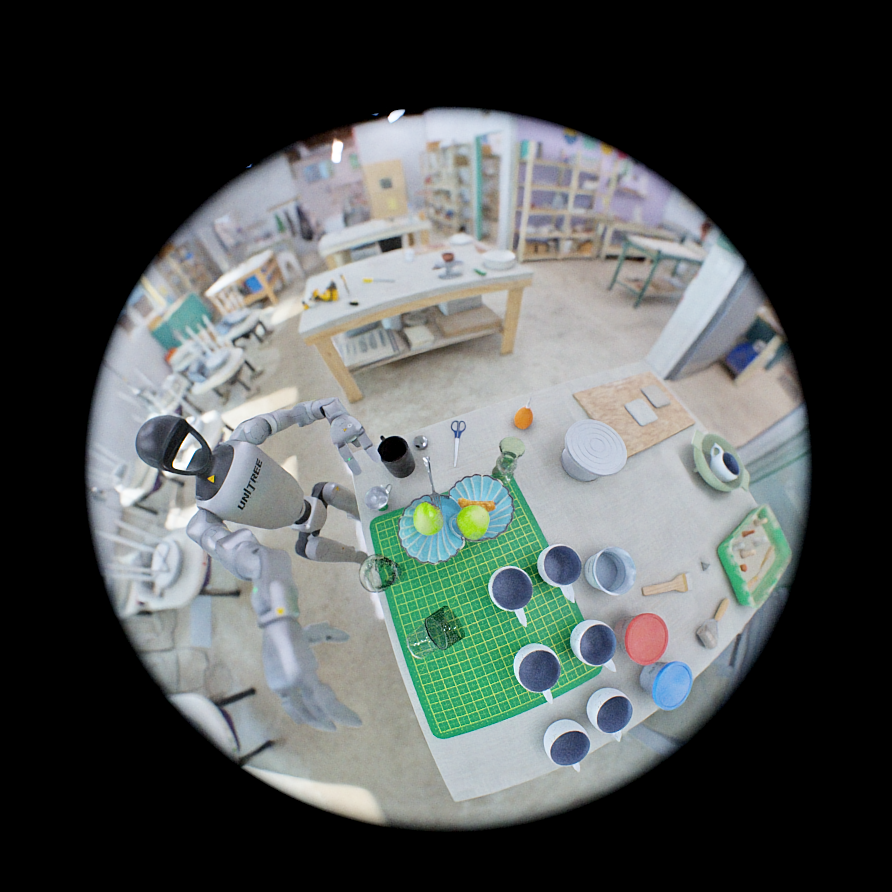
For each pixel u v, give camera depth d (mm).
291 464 1781
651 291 2402
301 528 739
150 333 2430
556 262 3306
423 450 727
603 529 572
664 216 2788
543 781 731
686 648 399
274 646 212
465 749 369
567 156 1794
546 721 383
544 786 712
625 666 414
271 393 2234
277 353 2606
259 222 3946
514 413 764
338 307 1373
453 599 530
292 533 1515
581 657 388
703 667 362
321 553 788
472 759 355
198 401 2426
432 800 719
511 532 591
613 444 568
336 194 7470
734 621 392
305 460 1786
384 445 638
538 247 3125
